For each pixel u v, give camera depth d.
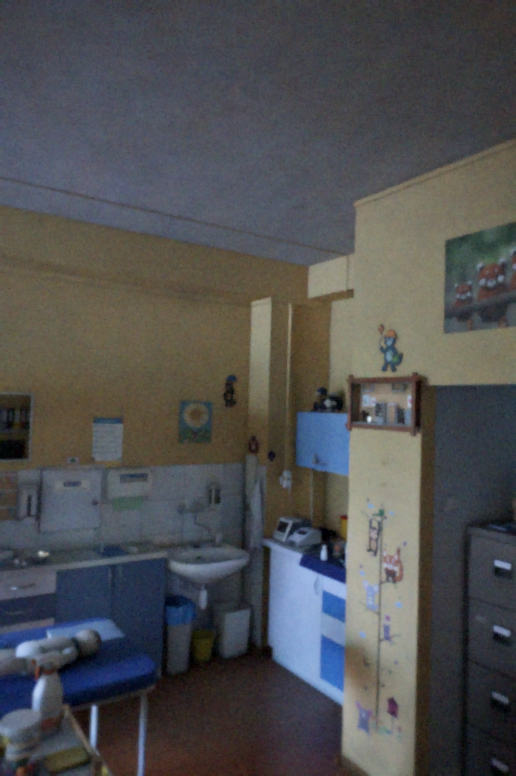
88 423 3.973
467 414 2.914
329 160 2.664
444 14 1.658
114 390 4.077
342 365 4.655
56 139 2.537
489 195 2.478
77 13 1.704
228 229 3.739
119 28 1.766
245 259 4.351
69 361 3.908
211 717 3.474
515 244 2.365
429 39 1.772
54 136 2.508
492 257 2.451
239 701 3.672
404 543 2.778
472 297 2.525
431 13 1.656
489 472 3.005
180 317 4.364
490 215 2.470
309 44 1.815
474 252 2.527
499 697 2.672
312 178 2.880
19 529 3.713
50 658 1.866
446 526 2.814
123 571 3.781
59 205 3.402
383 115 2.240
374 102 2.147
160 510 4.246
